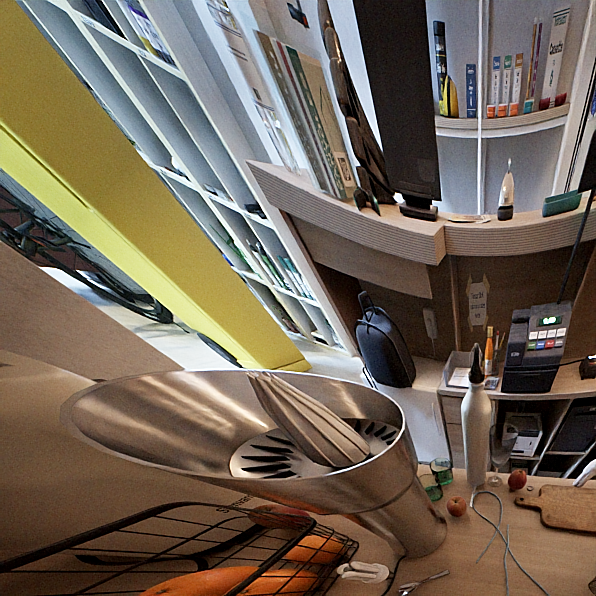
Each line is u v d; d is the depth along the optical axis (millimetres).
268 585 276
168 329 2969
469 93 2212
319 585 340
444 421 1247
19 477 284
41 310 426
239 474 161
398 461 156
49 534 298
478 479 466
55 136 2045
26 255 2631
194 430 164
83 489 300
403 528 250
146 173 2269
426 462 1637
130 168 2220
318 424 149
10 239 2571
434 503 457
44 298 429
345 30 2296
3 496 282
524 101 2249
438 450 1447
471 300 1087
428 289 898
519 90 2180
